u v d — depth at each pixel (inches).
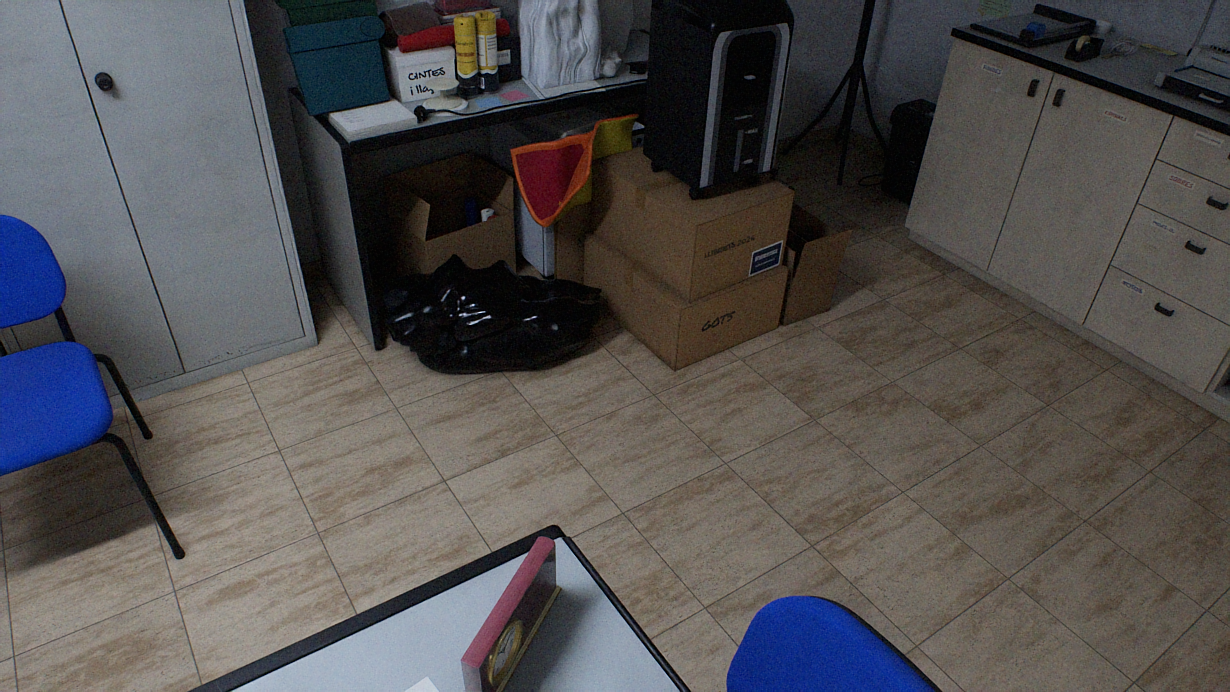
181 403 99.01
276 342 105.45
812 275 113.70
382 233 124.55
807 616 40.11
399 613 43.67
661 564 82.80
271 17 99.81
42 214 82.13
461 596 44.54
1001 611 79.47
